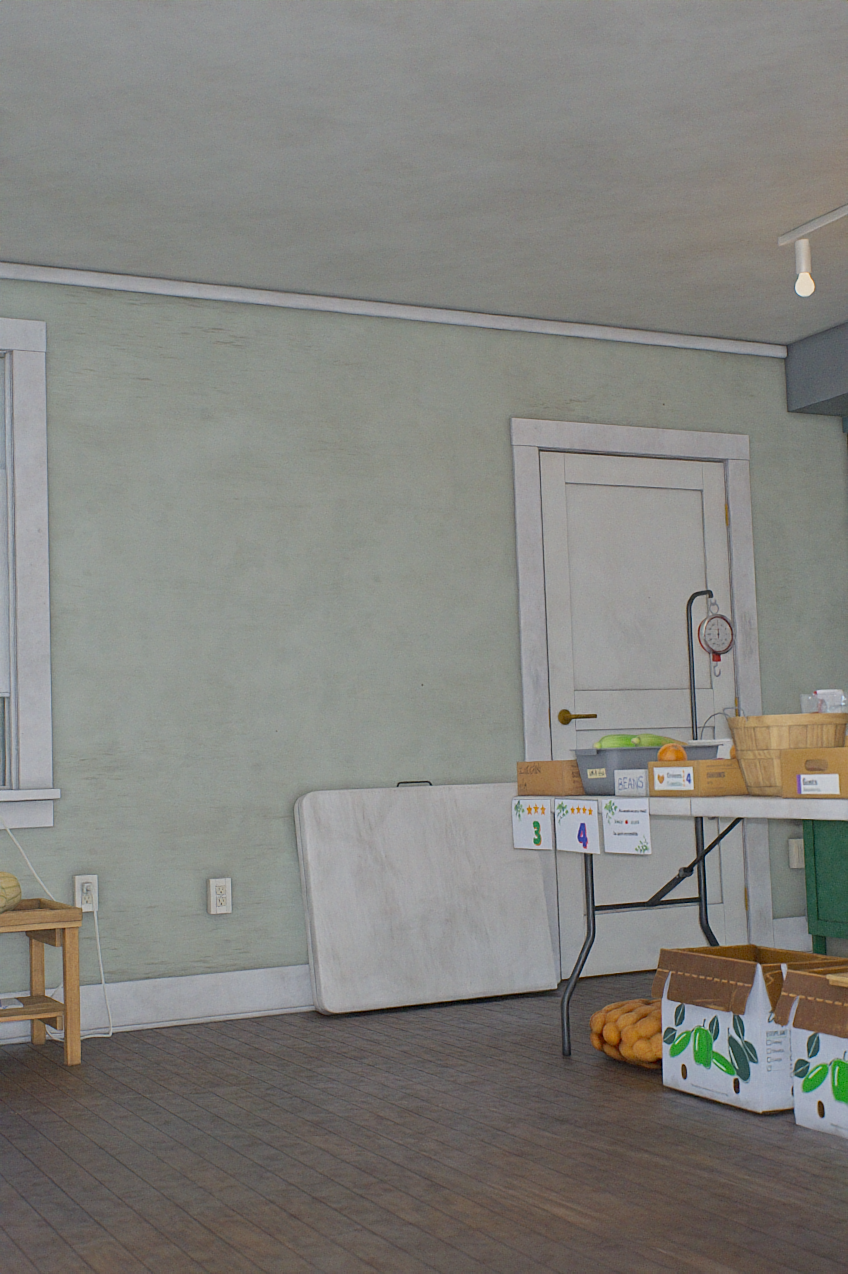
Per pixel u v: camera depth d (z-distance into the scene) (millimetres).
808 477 6754
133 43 3727
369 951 5456
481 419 6063
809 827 6401
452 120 4243
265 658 5589
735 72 4005
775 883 6495
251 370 5658
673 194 4866
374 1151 3506
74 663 5285
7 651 5224
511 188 4766
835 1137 3484
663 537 6410
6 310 5285
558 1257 2720
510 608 6049
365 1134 3669
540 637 6074
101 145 4328
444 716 5884
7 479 5252
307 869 5455
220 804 5469
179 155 4418
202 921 5406
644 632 6330
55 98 4016
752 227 5201
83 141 4296
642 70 3974
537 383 6189
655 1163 3318
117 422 5422
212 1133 3733
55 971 5172
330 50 3800
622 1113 3790
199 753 5452
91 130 4224
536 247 5327
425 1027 5108
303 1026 5212
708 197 4904
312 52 3808
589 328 6283
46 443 5287
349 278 5595
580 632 6196
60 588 5286
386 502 5852
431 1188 3186
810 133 4421
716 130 4375
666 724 6325
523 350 6173
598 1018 4443
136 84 3951
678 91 4108
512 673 6028
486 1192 3143
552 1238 2828
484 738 5951
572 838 4385
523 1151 3459
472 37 3758
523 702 6024
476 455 6040
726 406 6592
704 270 5648
